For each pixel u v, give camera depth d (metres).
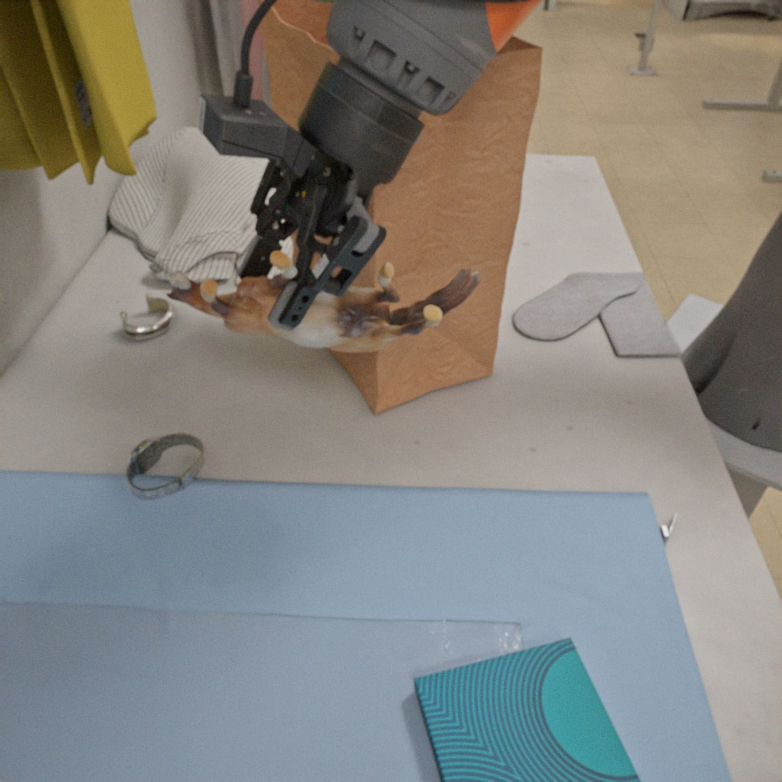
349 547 0.602
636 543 0.603
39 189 0.848
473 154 0.592
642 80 4.413
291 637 0.539
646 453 0.695
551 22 5.497
